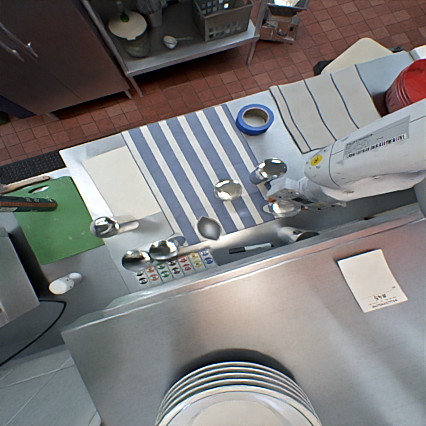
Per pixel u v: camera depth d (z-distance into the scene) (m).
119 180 0.427
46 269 0.506
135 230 0.420
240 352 0.228
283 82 1.402
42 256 0.498
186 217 0.421
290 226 0.415
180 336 0.228
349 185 0.177
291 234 0.354
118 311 0.232
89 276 0.505
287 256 0.237
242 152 0.430
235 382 0.185
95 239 0.501
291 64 1.411
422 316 0.231
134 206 0.423
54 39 0.834
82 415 0.238
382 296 0.230
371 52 0.856
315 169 0.183
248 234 0.420
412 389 0.226
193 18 1.140
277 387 0.184
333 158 0.160
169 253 0.322
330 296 0.232
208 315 0.230
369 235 0.239
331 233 0.262
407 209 0.266
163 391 0.224
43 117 1.377
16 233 0.512
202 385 0.185
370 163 0.128
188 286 0.234
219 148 0.431
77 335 0.228
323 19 1.435
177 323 0.229
